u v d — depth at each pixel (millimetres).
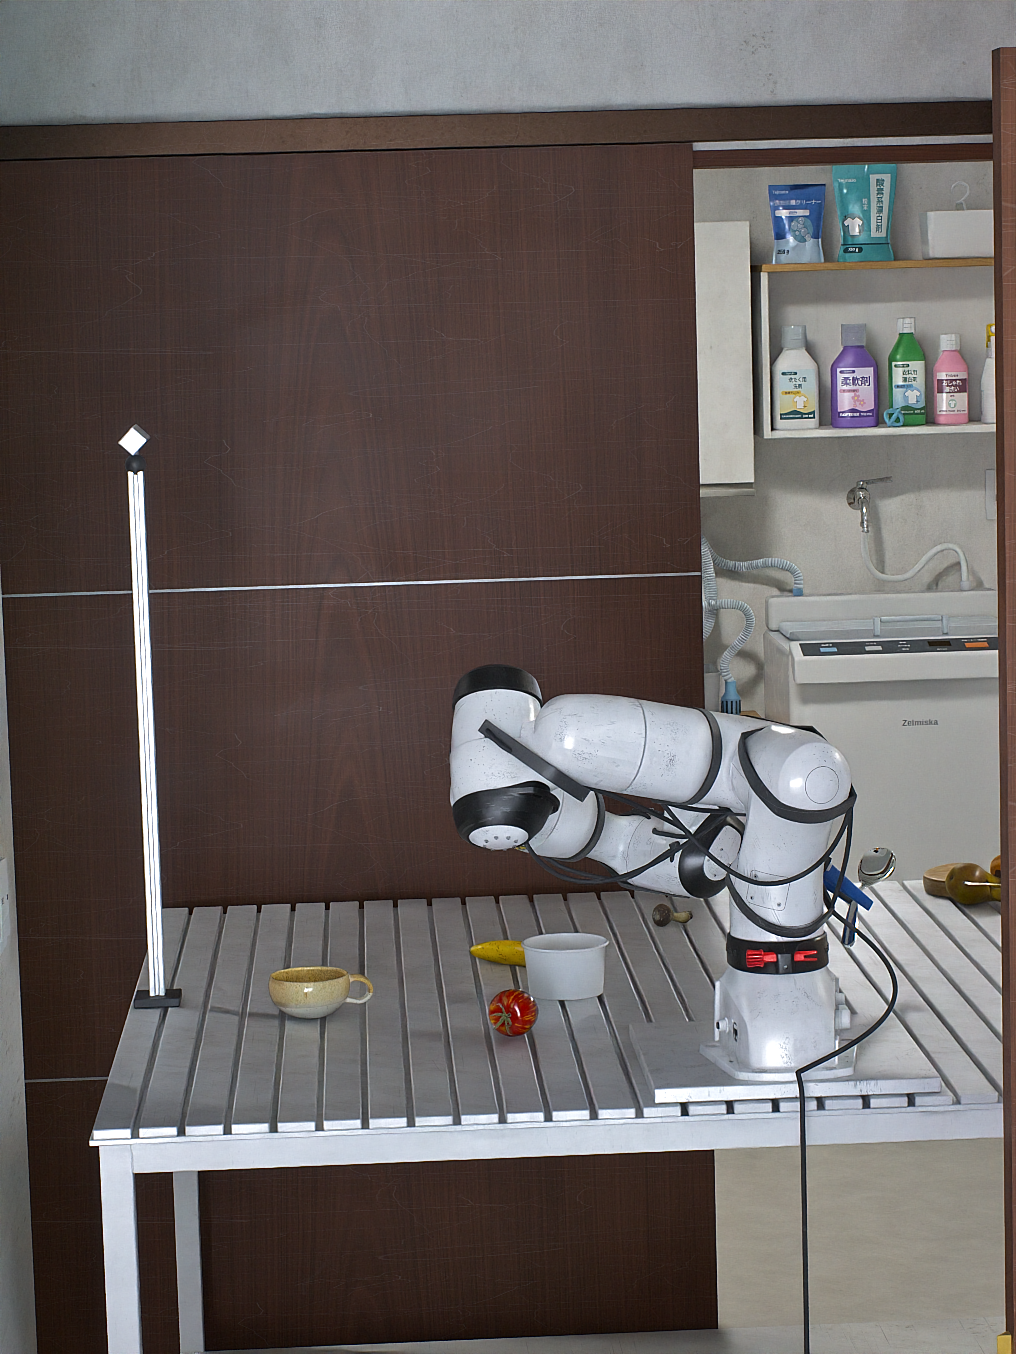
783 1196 6517
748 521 7745
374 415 4969
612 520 5005
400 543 4994
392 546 4994
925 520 7765
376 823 5043
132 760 5014
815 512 7750
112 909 5039
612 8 4958
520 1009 3995
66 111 4938
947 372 7584
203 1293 5117
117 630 4989
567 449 4989
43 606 4980
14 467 4953
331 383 4961
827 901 3824
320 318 4949
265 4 4933
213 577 4987
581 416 4984
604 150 4939
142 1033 4099
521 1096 3729
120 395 4948
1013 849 2483
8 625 4981
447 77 4959
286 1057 3950
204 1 4929
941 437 7743
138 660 4210
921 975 4307
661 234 4958
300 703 5016
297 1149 3660
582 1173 5123
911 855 7245
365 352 4958
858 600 7653
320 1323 5131
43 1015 5054
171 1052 3993
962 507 7765
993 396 7576
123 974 5052
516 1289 5140
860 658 7158
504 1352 4915
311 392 4961
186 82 4942
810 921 3785
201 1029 4165
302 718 5018
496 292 4956
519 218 4945
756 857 3761
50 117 4938
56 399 4944
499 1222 5126
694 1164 5129
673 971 4376
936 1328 4969
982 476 7759
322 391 4962
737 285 7439
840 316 7686
